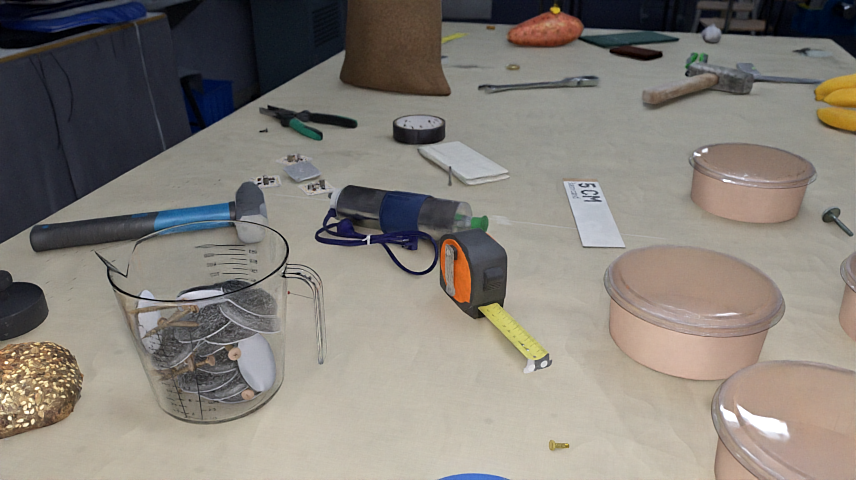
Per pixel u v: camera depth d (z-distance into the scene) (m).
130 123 2.515
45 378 0.564
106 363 0.638
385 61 1.427
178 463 0.528
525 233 0.878
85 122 2.300
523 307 0.724
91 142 2.334
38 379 0.560
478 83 1.547
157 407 0.585
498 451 0.539
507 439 0.551
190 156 1.129
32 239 0.813
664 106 1.387
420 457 0.534
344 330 0.686
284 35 4.248
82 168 2.293
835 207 0.891
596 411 0.580
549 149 1.159
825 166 1.088
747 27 4.269
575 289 0.757
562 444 0.540
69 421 0.569
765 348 0.659
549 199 0.973
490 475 0.483
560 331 0.685
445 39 1.971
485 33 2.072
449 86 1.446
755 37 2.020
